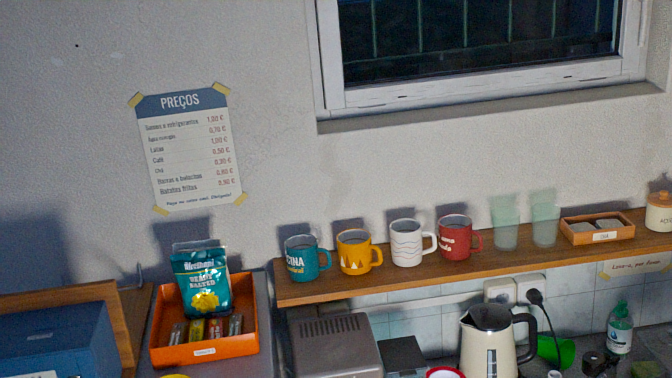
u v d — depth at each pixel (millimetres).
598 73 1750
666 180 1813
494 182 1746
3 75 1482
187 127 1578
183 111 1562
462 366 1783
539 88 1769
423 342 1906
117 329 1355
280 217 1705
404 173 1703
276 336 1844
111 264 1694
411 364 1527
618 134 1739
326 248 1757
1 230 1621
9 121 1523
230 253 1726
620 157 1766
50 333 1235
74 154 1572
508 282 1831
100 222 1646
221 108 1571
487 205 1770
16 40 1457
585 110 1700
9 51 1464
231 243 1715
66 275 1690
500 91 1758
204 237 1699
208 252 1510
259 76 1558
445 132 1674
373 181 1700
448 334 1907
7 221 1614
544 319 1931
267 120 1601
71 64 1492
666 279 1932
